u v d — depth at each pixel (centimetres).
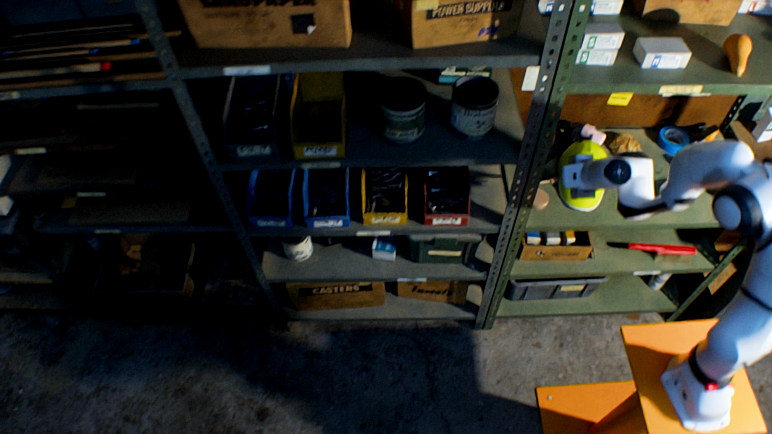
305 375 223.9
